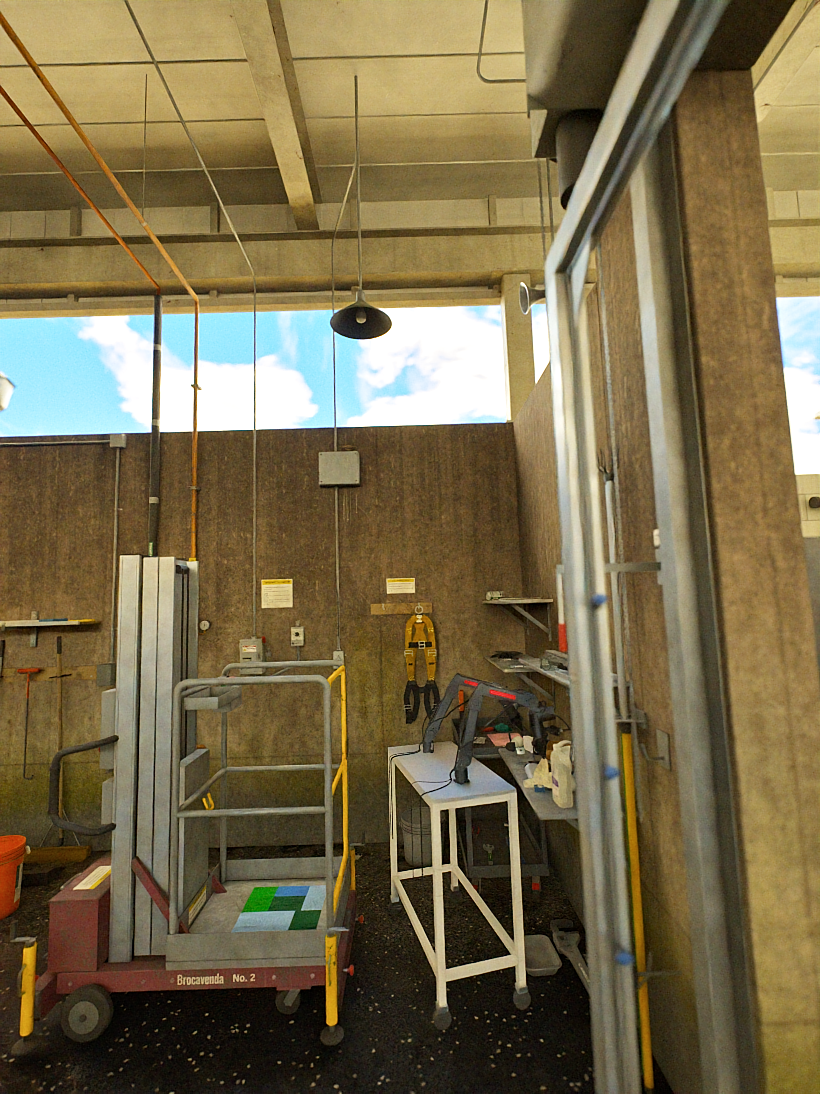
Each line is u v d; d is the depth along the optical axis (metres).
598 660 1.271
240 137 3.871
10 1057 2.022
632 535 1.986
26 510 3.989
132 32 3.146
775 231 4.369
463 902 2.970
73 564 3.946
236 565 3.947
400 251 4.346
